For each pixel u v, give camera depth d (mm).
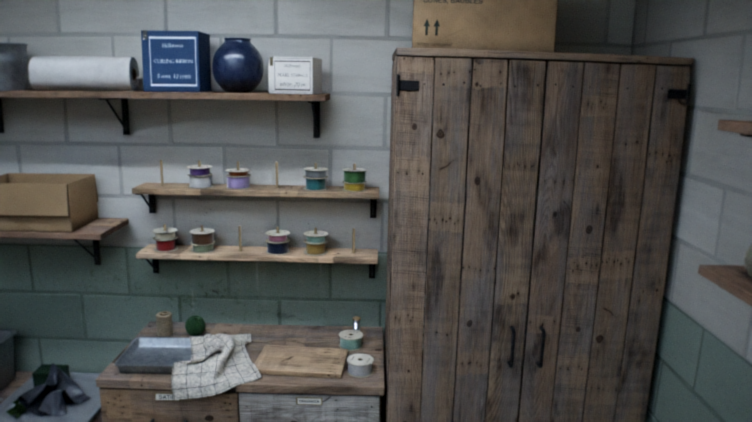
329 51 2152
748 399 1421
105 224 2152
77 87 2010
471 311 1840
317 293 2351
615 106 1707
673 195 1765
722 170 1566
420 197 1762
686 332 1735
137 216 2281
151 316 2369
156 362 2000
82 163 2235
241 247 2215
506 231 1786
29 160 2230
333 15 2124
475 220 1778
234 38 1974
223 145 2224
